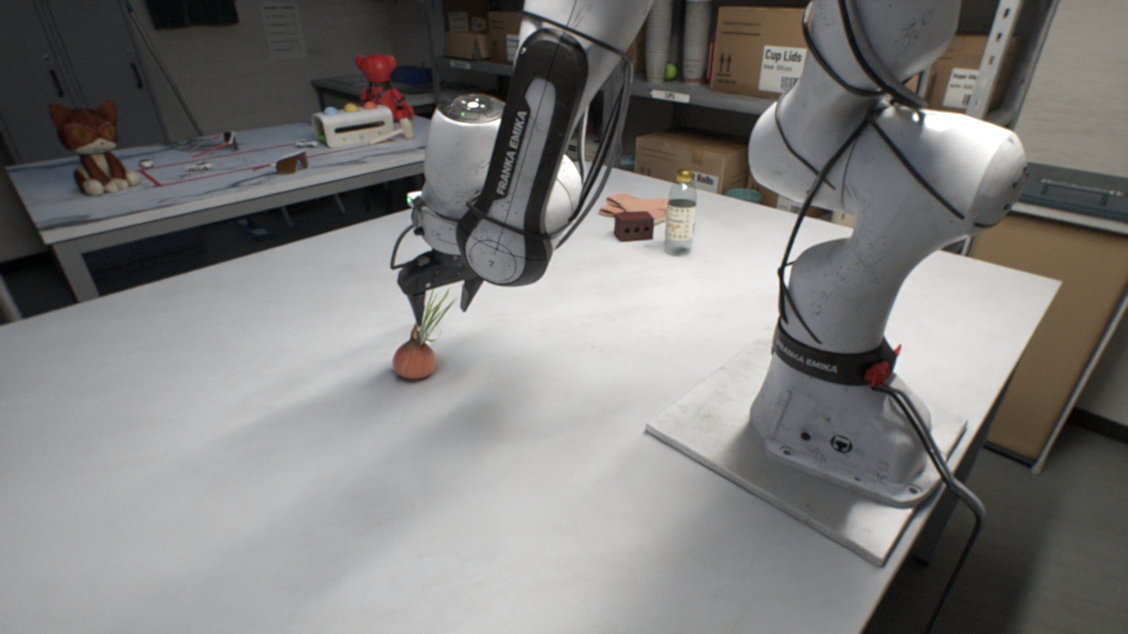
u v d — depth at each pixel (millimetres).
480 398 830
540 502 665
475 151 618
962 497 638
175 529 635
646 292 1104
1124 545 1558
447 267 767
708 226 1392
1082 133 1708
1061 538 1578
